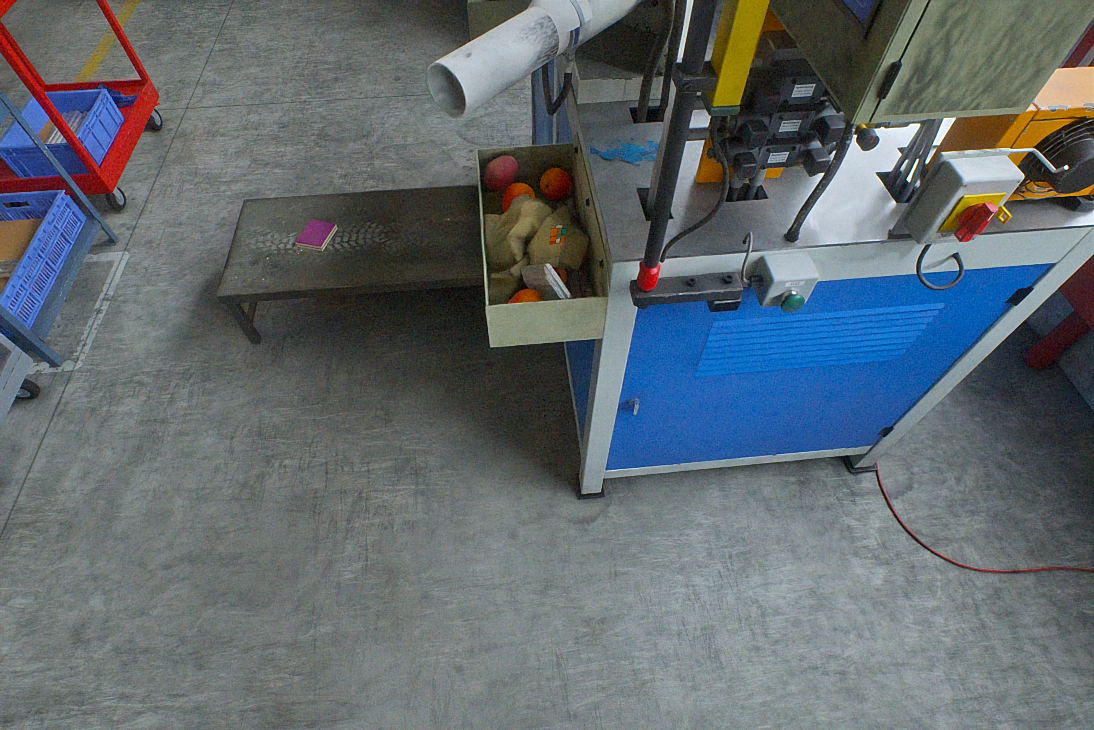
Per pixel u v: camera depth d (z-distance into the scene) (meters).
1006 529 1.739
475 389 2.027
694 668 1.529
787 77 0.834
